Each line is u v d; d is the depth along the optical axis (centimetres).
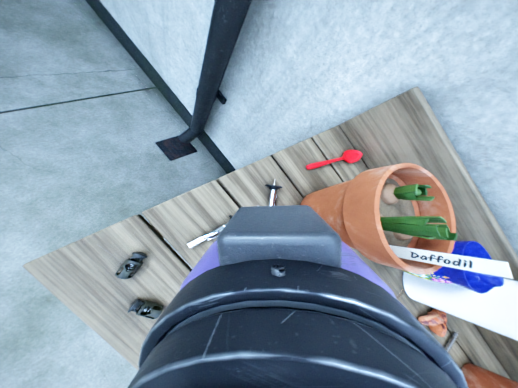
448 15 21.2
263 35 39.0
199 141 111.2
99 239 18.5
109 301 18.0
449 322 41.4
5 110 78.2
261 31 38.8
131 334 18.3
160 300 19.8
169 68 79.9
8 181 74.9
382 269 35.3
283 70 41.0
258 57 43.5
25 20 86.4
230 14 34.4
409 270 16.1
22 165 77.4
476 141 26.2
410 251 17.8
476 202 28.8
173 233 21.4
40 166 79.7
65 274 17.1
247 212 6.5
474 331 45.2
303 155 32.0
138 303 18.3
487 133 25.0
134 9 69.4
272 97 48.3
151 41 76.0
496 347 45.0
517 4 18.0
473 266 14.5
